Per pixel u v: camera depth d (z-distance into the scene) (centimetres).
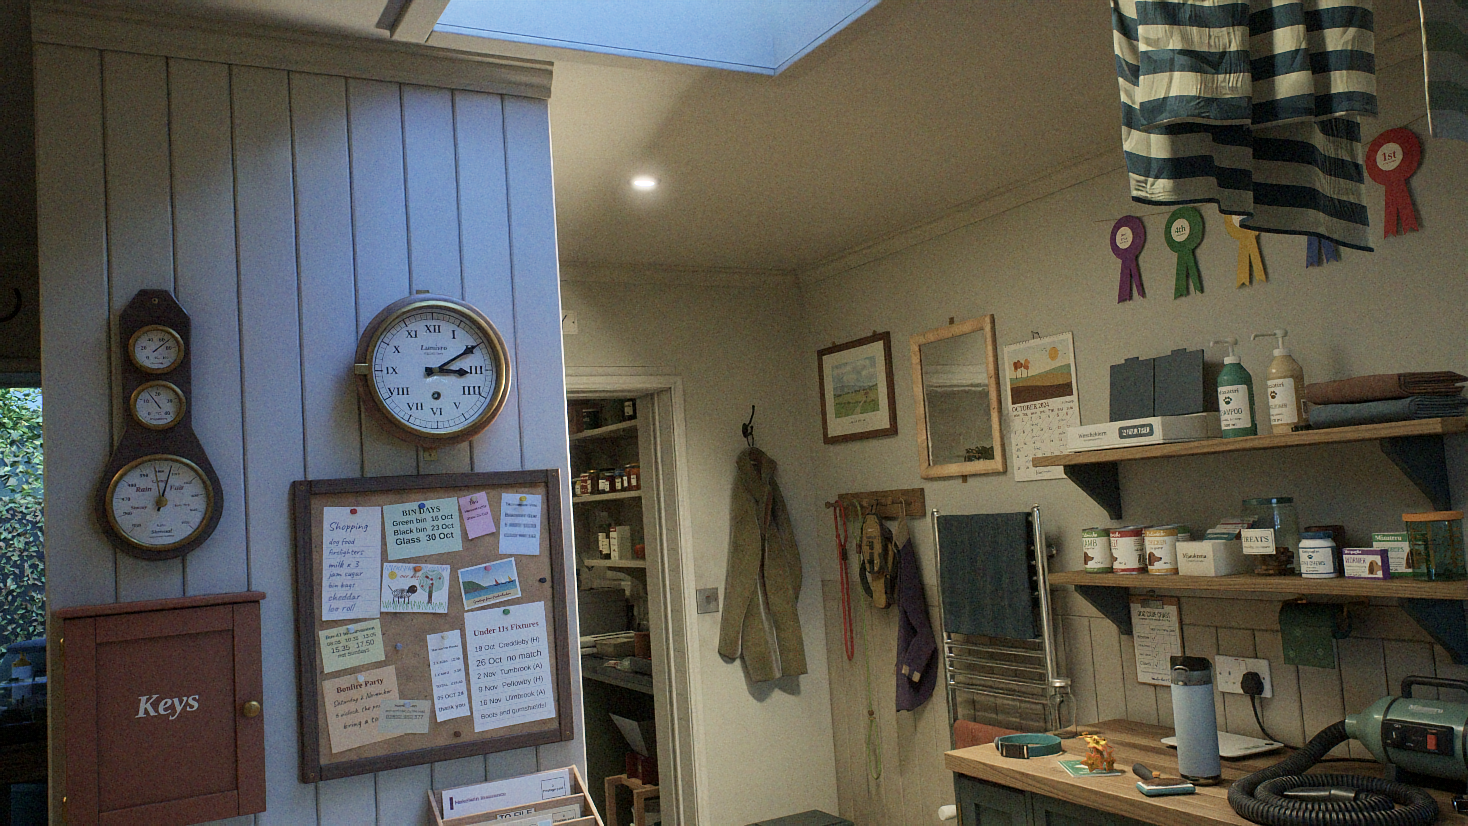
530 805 207.2
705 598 420.3
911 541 394.1
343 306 208.8
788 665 419.8
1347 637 257.5
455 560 212.0
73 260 190.0
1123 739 289.1
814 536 445.1
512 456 220.3
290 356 203.8
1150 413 292.1
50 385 186.7
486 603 213.6
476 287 220.4
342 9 199.9
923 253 385.0
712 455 428.4
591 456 614.0
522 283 224.7
